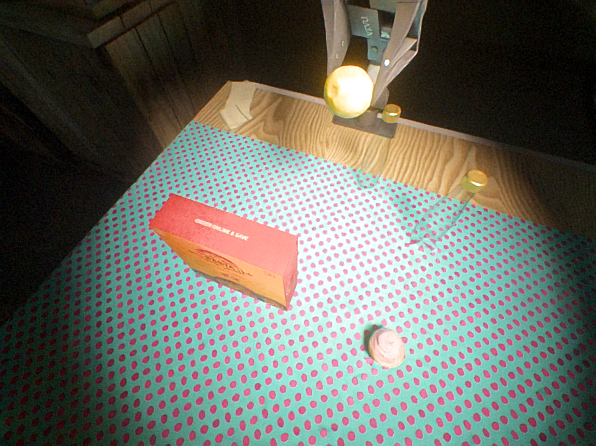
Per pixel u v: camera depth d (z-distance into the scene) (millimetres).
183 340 480
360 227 604
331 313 499
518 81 2149
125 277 544
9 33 891
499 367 454
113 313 506
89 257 568
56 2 766
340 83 297
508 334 482
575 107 1965
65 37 759
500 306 509
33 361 463
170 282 538
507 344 473
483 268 550
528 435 406
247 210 631
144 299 520
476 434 407
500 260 559
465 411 422
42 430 412
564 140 1777
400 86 2121
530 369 453
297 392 437
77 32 726
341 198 649
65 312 507
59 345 476
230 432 410
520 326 489
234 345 475
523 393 434
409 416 419
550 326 489
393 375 449
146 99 940
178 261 562
